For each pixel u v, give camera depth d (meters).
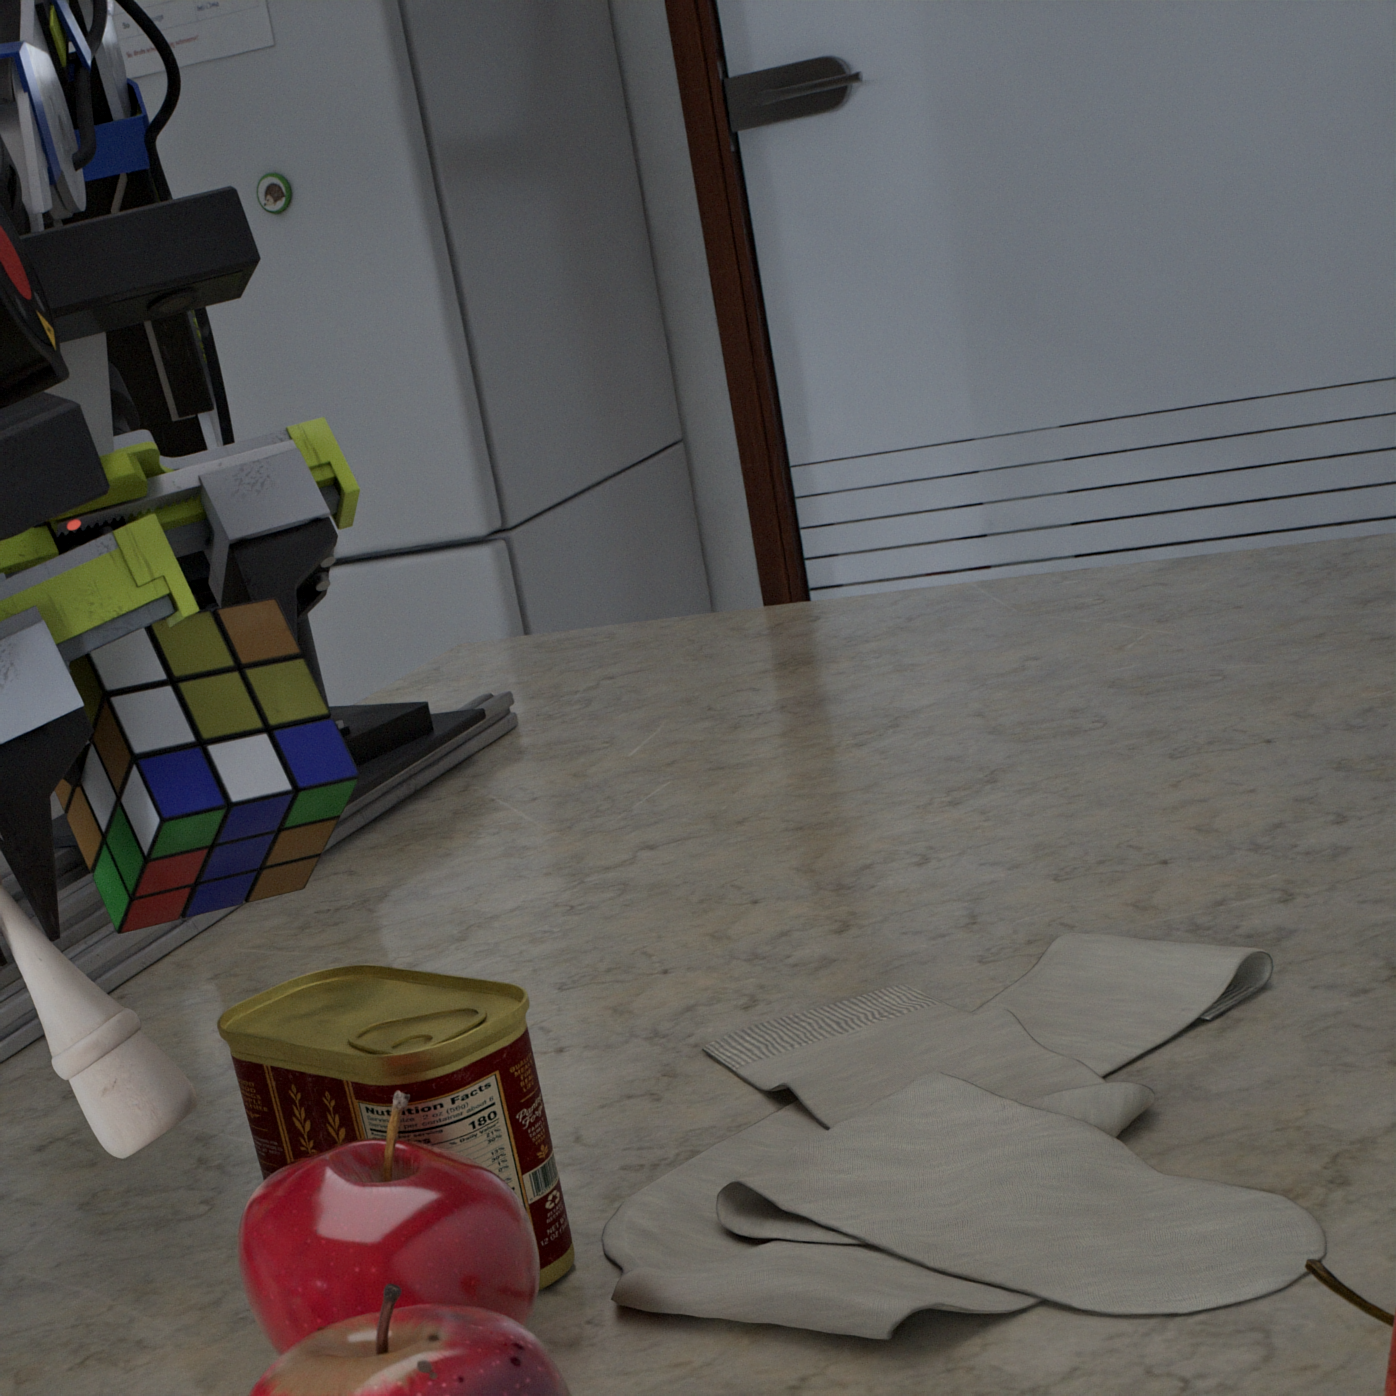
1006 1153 0.733
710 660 1.506
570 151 3.191
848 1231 0.717
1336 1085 0.757
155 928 1.158
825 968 0.954
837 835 1.112
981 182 3.217
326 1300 0.647
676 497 3.491
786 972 0.959
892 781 1.174
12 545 0.866
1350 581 1.347
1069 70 3.113
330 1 2.799
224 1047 1.023
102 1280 0.826
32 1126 0.985
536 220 3.112
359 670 3.172
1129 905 0.945
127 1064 0.796
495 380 3.025
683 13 3.251
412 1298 0.644
